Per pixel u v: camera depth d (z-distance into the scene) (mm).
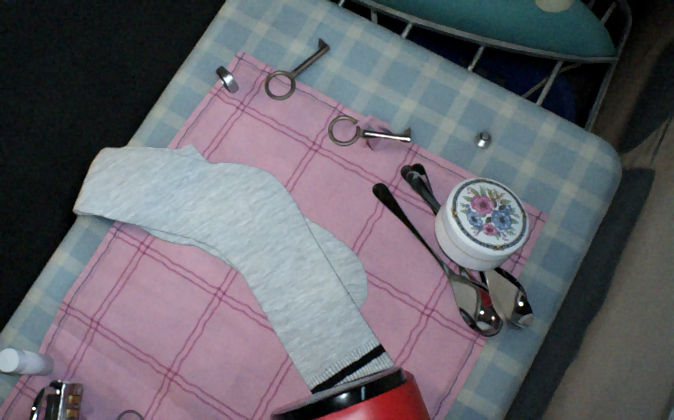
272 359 556
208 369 555
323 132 611
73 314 575
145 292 580
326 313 559
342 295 560
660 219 523
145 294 579
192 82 635
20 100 1622
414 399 419
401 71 624
